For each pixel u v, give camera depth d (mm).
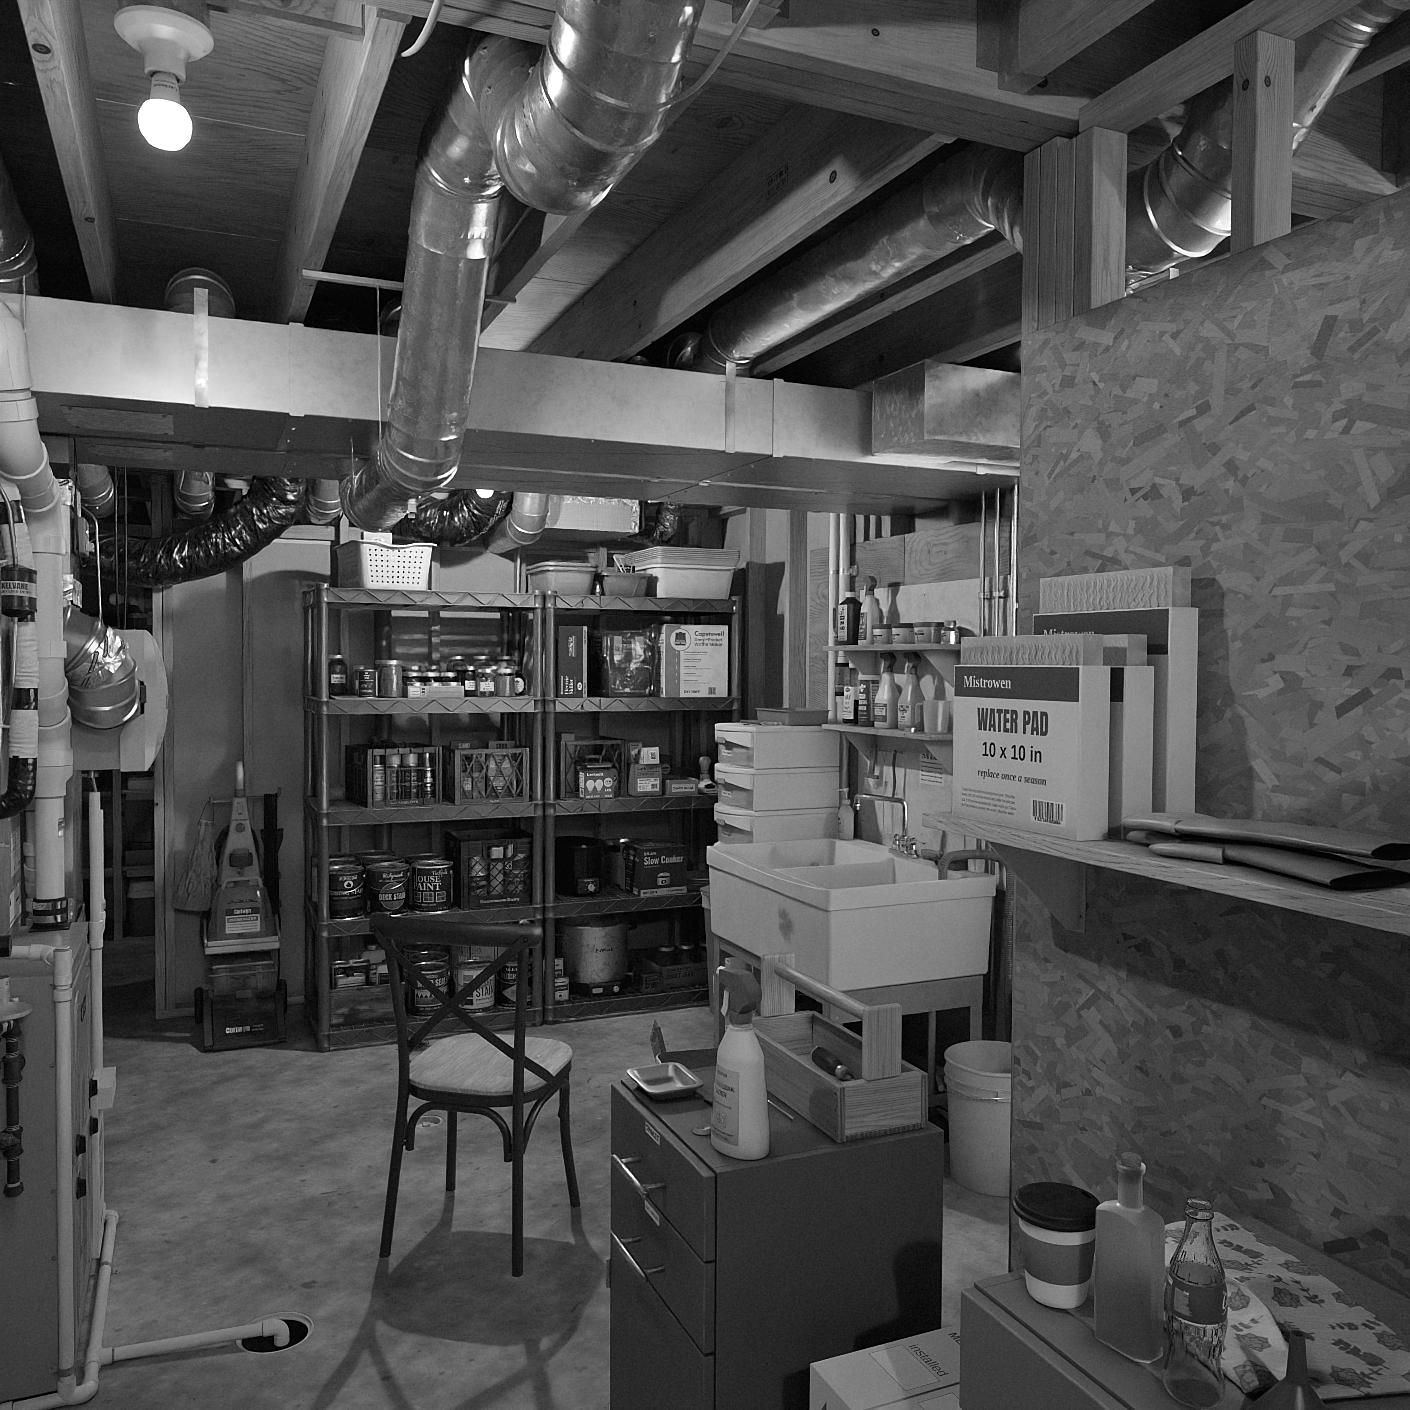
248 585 5098
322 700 4549
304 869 5313
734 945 4160
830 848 4501
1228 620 1430
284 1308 2780
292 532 5212
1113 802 1440
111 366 2556
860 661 4470
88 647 2767
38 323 2498
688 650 5199
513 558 5657
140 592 5244
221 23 1909
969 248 2355
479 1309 2781
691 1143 1742
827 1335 1724
